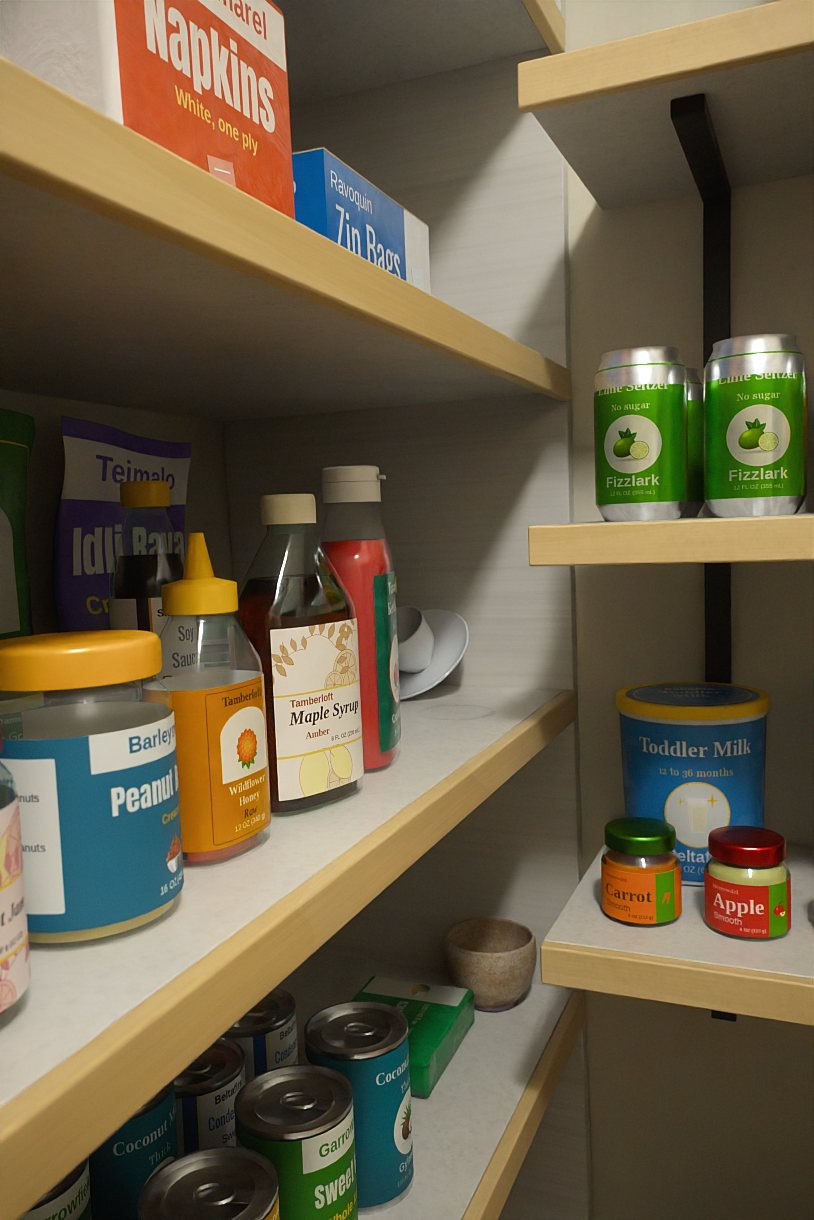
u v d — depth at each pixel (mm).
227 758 488
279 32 574
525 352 775
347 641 589
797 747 896
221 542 1068
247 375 750
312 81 943
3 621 685
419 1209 682
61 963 390
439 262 955
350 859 493
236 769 494
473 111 928
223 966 383
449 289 954
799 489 685
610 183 837
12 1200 285
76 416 861
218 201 379
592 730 967
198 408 943
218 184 379
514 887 993
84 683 394
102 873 398
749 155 789
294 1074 654
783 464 675
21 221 366
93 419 881
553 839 972
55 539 748
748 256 870
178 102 486
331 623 576
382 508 1005
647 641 937
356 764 599
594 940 717
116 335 581
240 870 484
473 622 980
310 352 660
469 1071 845
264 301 507
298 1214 591
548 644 953
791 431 676
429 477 982
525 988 940
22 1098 299
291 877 472
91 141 314
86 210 356
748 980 656
